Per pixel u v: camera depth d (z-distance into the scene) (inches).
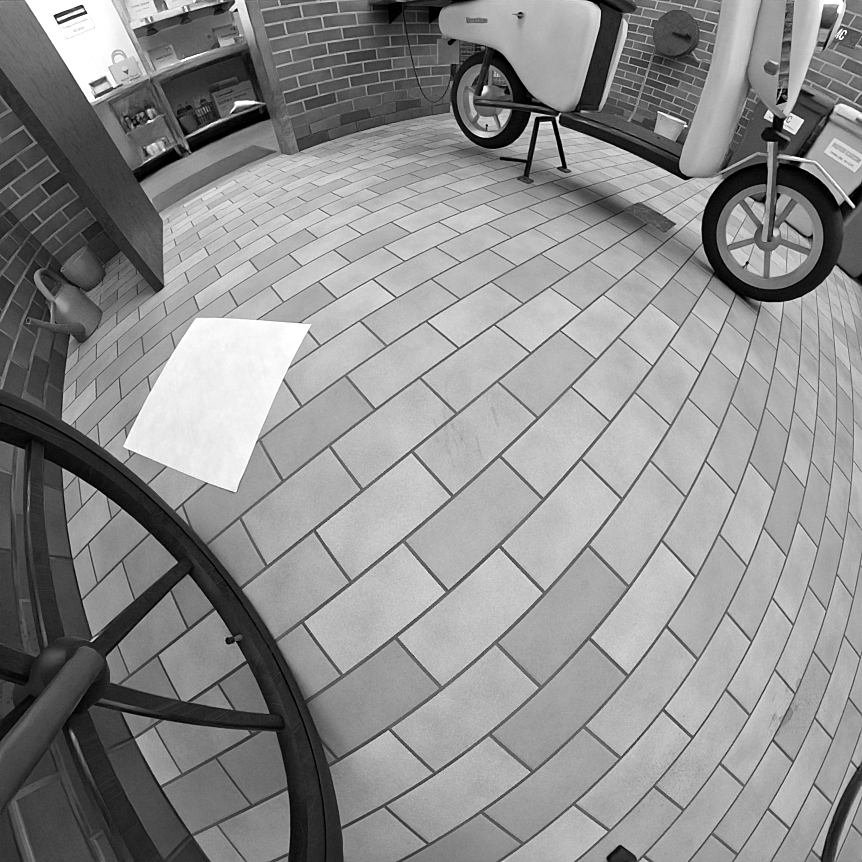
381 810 10.29
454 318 26.06
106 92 39.45
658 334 25.46
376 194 38.17
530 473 19.93
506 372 23.47
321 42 35.09
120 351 26.85
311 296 28.07
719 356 24.44
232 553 17.63
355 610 16.32
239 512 18.91
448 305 26.80
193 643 14.63
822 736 7.87
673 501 18.52
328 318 26.54
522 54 24.18
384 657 15.08
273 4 24.23
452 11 23.25
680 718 11.70
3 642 6.85
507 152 47.41
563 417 21.69
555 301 27.08
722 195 22.97
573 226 33.80
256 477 20.05
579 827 8.98
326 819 6.34
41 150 18.02
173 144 71.48
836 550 14.68
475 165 43.30
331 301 27.57
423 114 63.46
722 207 23.93
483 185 39.04
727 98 13.55
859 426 20.18
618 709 12.74
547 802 10.19
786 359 24.66
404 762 11.99
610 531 17.96
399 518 18.83
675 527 17.70
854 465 18.06
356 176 42.21
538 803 10.22
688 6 31.47
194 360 25.15
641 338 25.17
